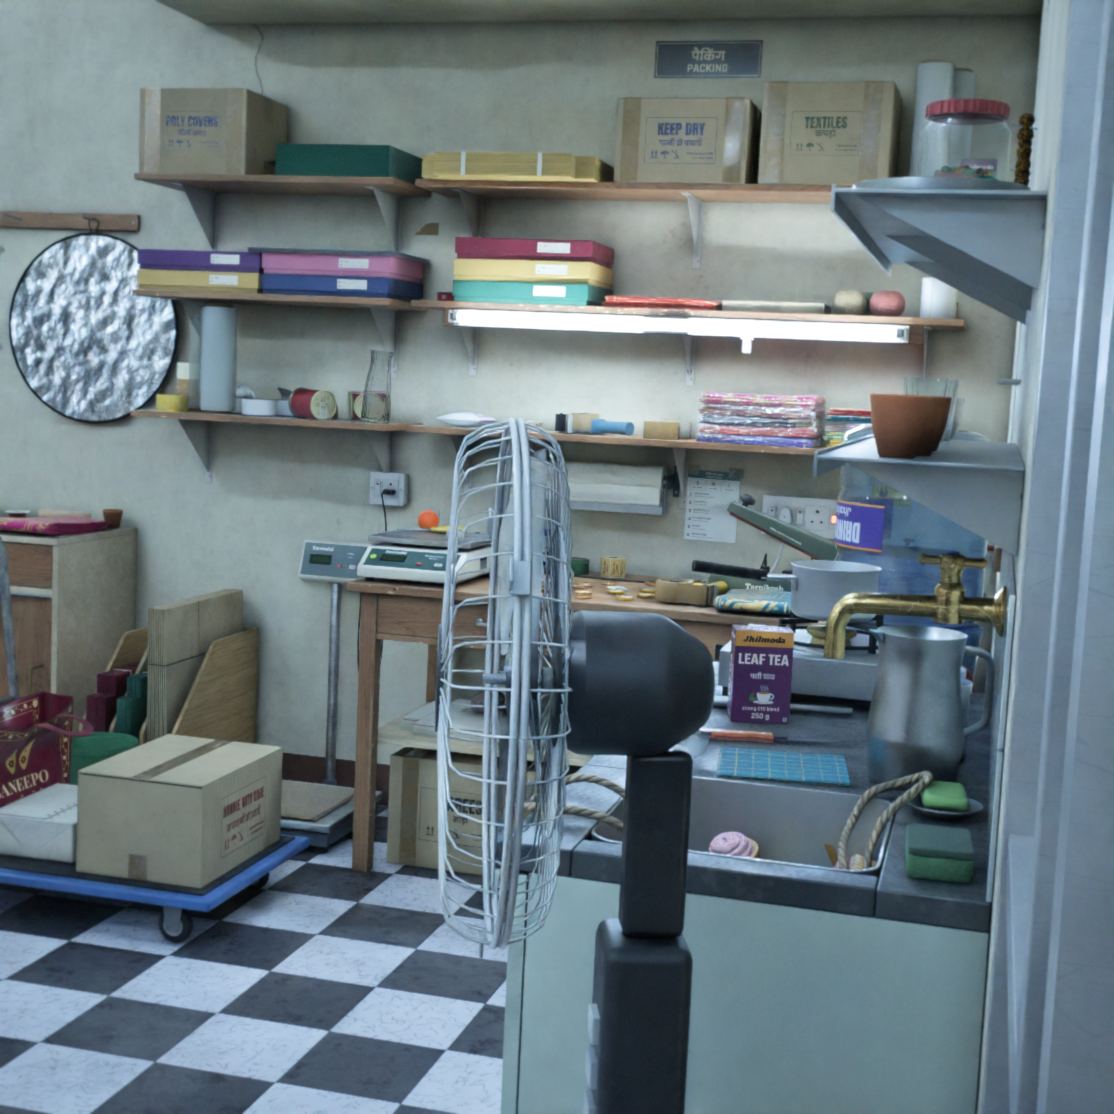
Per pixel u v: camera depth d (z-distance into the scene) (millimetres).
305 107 4775
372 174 4429
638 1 4258
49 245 4991
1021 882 1250
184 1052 3108
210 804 3674
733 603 3889
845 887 1581
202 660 4690
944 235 1570
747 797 1963
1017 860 1309
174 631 4523
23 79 5011
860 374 4420
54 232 5033
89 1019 3243
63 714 4023
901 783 1920
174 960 3578
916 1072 1579
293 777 4992
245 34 4803
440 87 4659
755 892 1605
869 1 4144
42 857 3809
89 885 3663
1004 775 1456
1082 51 1314
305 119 4778
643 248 4546
